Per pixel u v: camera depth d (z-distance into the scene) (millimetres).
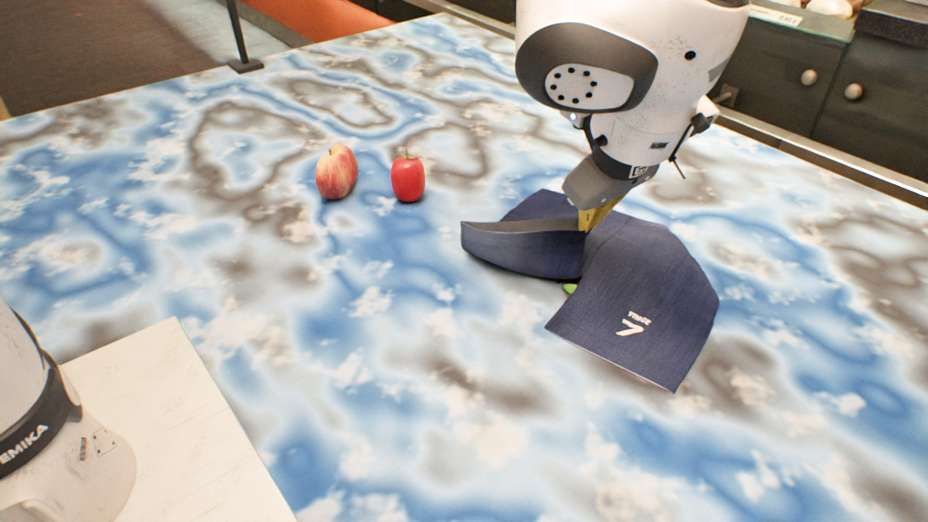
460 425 605
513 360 671
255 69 1304
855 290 763
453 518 530
